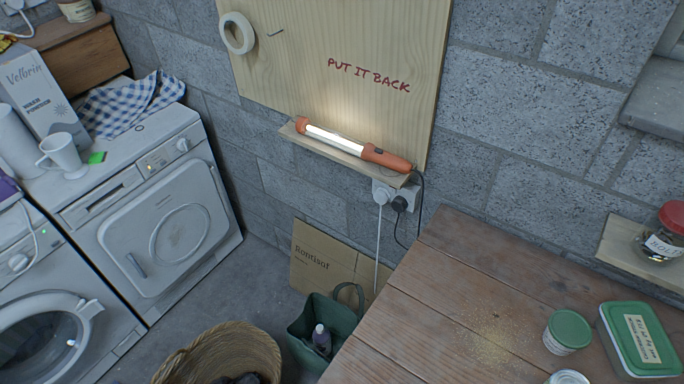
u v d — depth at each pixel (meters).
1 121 1.158
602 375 0.815
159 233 1.576
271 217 1.903
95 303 1.402
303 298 1.919
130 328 1.698
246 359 1.607
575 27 0.683
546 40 0.723
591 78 0.721
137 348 1.768
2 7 1.392
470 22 0.784
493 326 0.894
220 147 1.750
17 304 1.210
